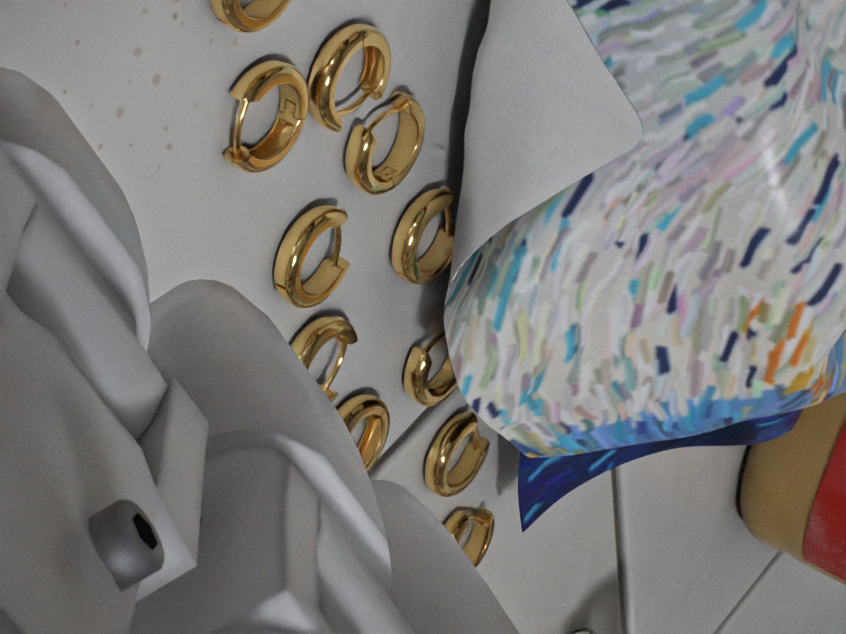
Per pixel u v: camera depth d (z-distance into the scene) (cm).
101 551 7.0
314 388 11.8
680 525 44.6
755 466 45.4
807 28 30.6
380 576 10.8
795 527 45.3
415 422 34.3
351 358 31.6
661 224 30.7
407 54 29.6
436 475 34.5
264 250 28.8
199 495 8.4
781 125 29.9
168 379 8.9
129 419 8.5
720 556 47.2
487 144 30.3
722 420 32.9
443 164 31.5
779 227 30.4
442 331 33.1
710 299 31.4
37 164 9.3
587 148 29.4
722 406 32.6
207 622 9.0
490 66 30.0
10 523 6.5
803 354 31.5
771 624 51.9
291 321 30.0
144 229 26.5
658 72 30.3
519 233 30.8
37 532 6.6
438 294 32.9
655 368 32.1
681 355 32.0
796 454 44.8
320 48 27.9
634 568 43.6
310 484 10.7
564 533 40.1
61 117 10.1
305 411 11.1
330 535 9.8
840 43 30.9
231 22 25.7
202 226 27.4
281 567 9.0
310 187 29.0
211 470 10.2
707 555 46.6
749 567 49.0
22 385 7.3
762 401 32.4
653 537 43.7
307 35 27.6
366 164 29.2
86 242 9.5
